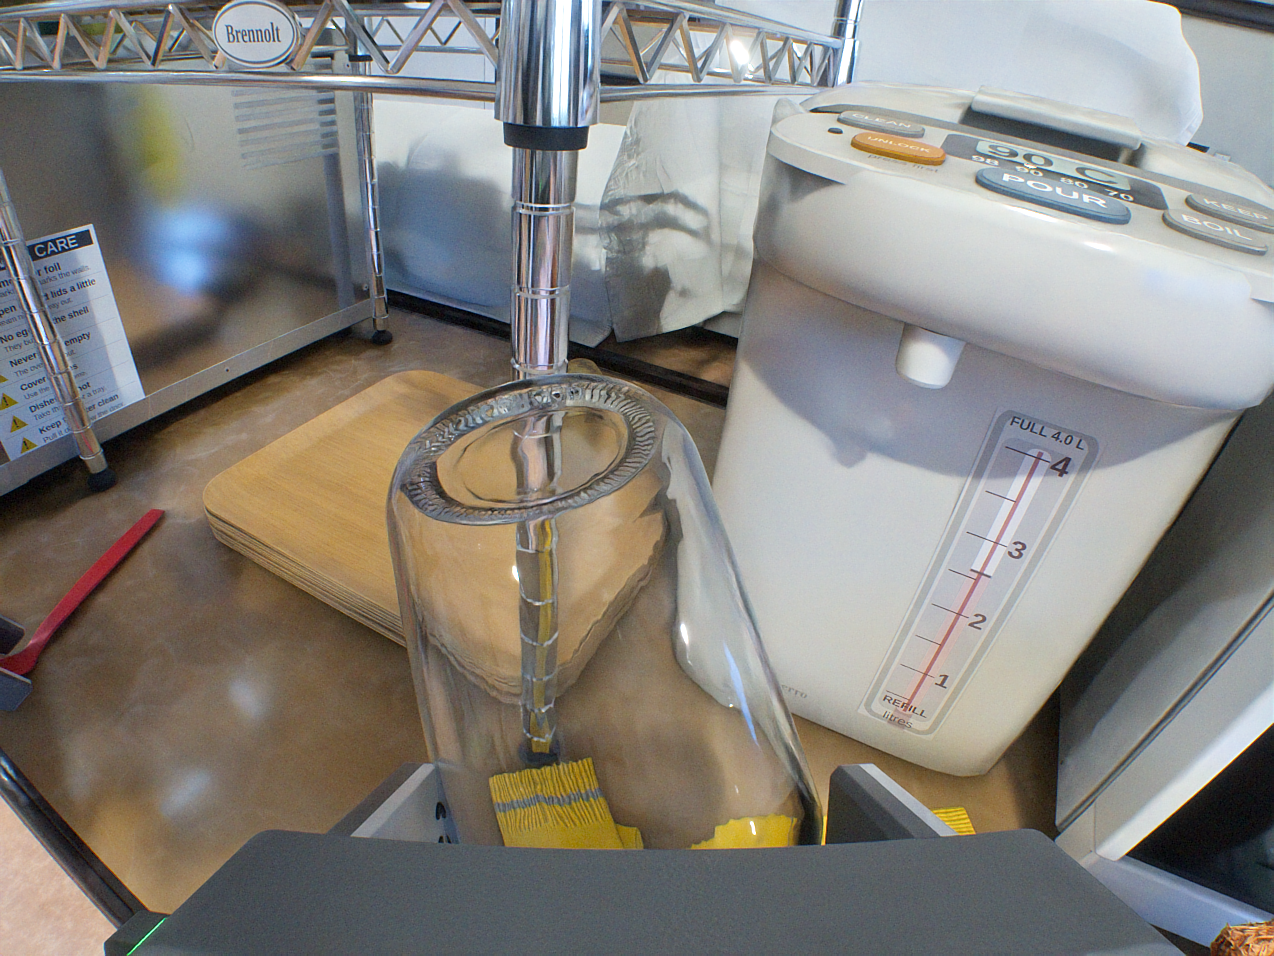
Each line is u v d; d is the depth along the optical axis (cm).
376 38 111.2
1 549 44.1
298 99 57.2
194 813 31.0
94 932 80.8
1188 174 20.7
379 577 42.4
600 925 5.6
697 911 5.9
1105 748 30.6
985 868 6.3
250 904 5.6
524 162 17.7
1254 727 20.7
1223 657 23.8
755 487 32.7
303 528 45.4
